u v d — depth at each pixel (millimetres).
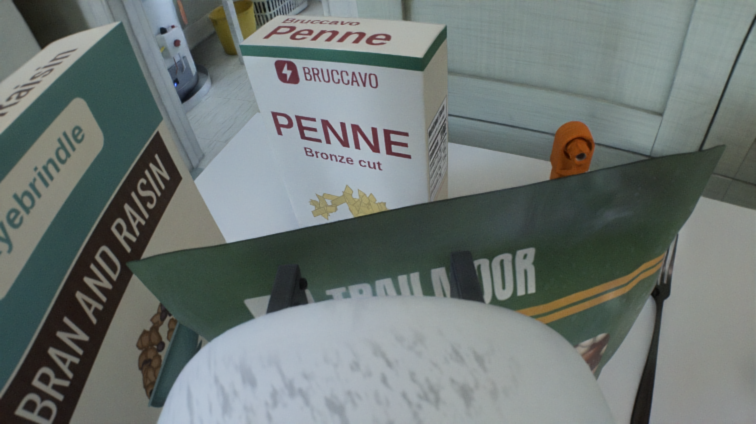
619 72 421
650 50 387
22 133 126
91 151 165
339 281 116
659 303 307
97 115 168
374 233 104
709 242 350
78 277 157
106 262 176
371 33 257
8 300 120
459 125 558
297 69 269
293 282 88
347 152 306
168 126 1538
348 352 51
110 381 171
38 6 1279
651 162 104
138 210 201
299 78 273
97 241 170
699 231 361
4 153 119
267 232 418
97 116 168
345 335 53
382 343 52
